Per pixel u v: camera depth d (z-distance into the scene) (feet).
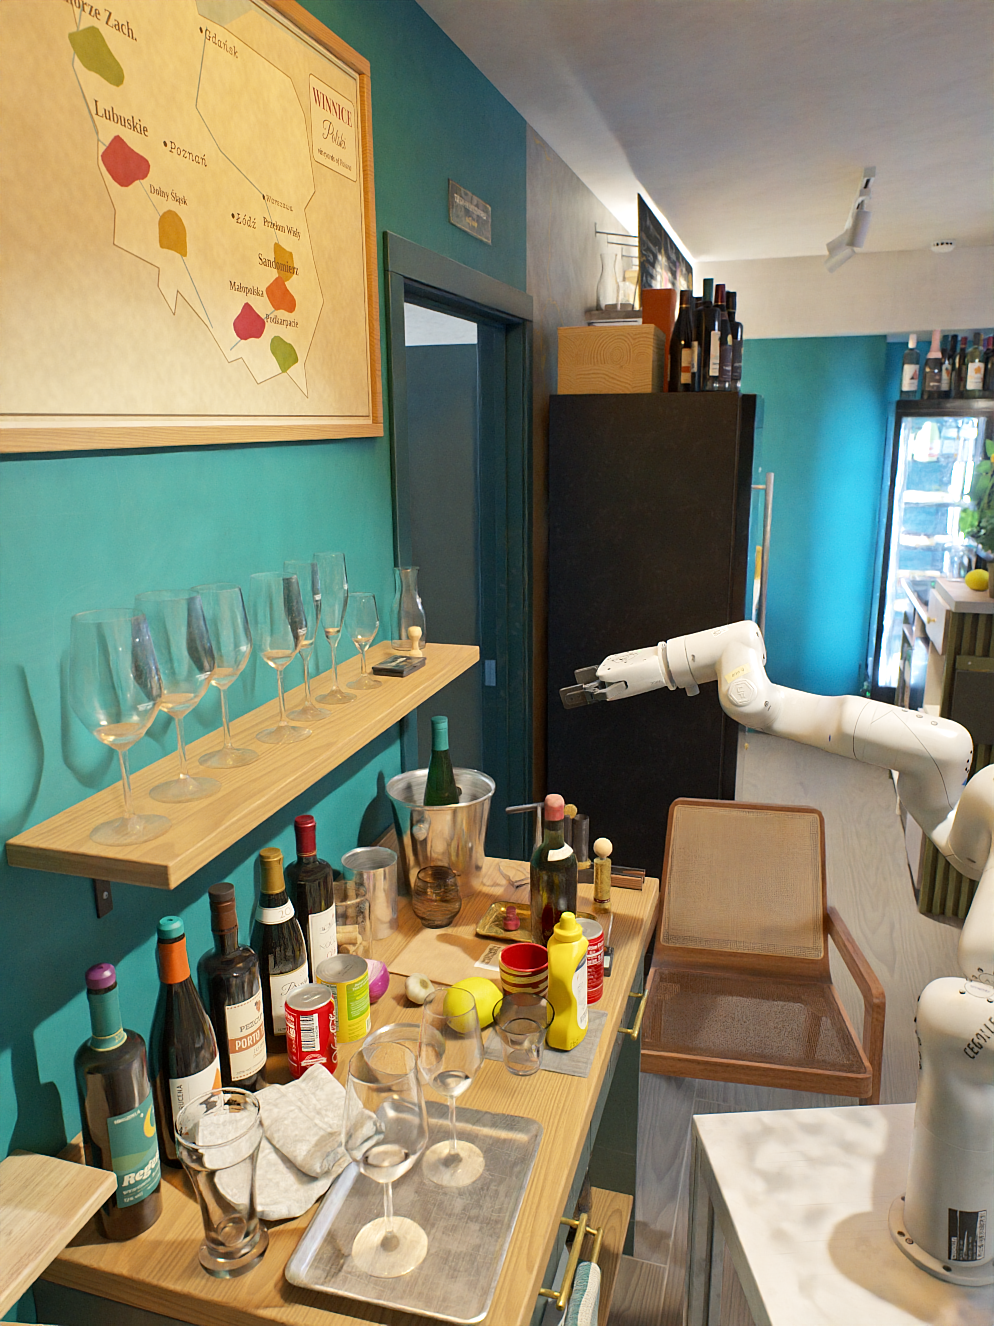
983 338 15.921
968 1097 3.280
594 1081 4.349
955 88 7.819
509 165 8.174
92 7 3.393
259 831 4.908
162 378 3.892
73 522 3.505
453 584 10.021
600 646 9.631
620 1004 4.939
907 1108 4.239
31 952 3.440
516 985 4.782
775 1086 6.669
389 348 6.005
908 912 11.770
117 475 3.715
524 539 9.323
